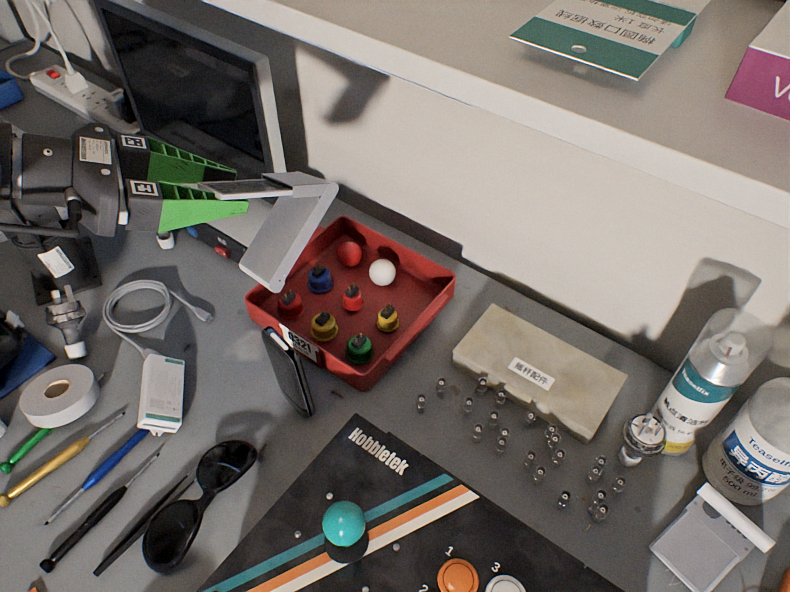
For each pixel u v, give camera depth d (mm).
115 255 828
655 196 599
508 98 329
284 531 520
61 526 590
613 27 345
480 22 376
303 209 506
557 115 317
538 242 734
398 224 881
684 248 616
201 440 650
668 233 616
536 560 506
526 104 325
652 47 330
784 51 294
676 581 560
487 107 341
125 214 412
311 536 518
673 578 561
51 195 412
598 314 747
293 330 696
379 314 730
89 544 579
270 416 669
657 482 622
